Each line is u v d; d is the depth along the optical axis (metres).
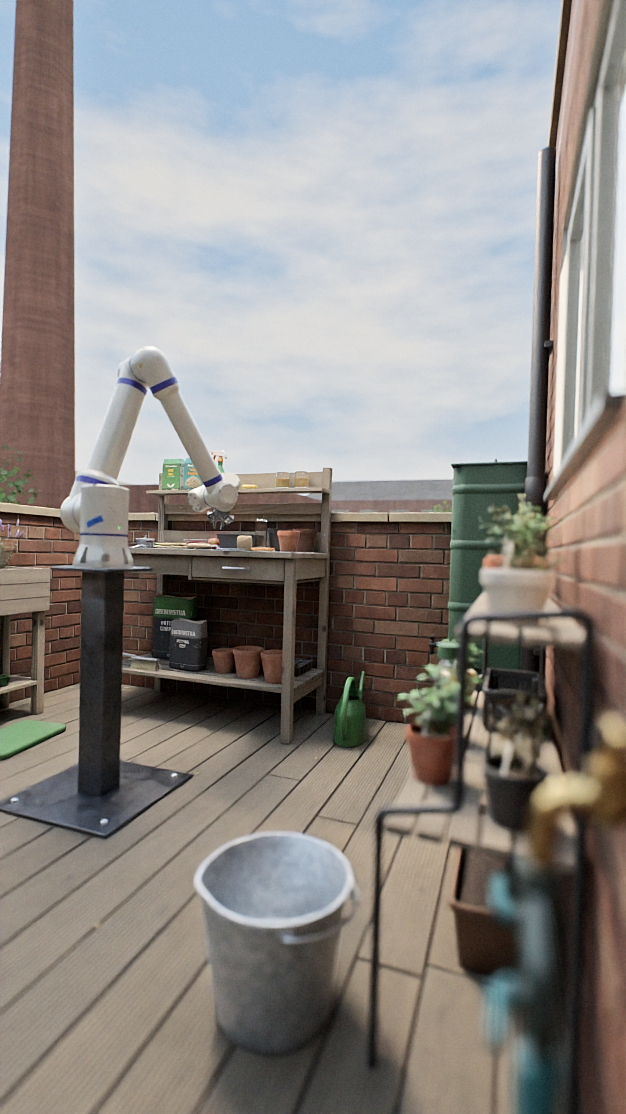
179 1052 0.917
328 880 1.099
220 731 2.547
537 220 2.065
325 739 2.476
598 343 1.204
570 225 1.657
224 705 2.975
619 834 0.637
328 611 2.864
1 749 2.176
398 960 1.138
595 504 0.903
